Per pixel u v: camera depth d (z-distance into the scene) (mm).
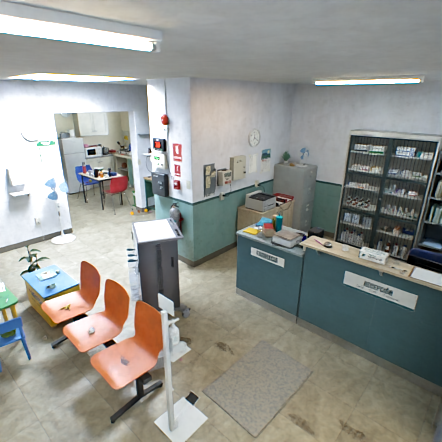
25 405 2718
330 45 1556
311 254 3350
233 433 2507
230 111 4691
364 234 5577
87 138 9128
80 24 1020
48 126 5407
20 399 2771
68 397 2793
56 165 5659
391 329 2979
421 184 4534
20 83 4961
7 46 1649
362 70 2891
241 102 4821
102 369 2529
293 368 3106
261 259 3828
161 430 2524
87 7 925
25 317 3797
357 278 3069
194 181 4494
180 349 2287
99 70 3094
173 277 3566
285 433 2511
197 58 2106
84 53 1899
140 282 3457
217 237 5193
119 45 1152
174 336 2224
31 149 5302
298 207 5784
